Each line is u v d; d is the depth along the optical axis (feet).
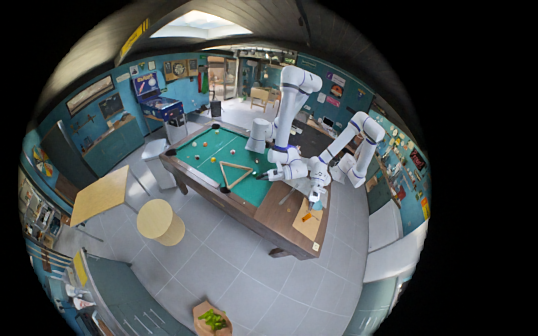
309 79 1.318
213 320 2.609
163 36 2.652
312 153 6.554
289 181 3.096
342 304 2.146
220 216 5.412
